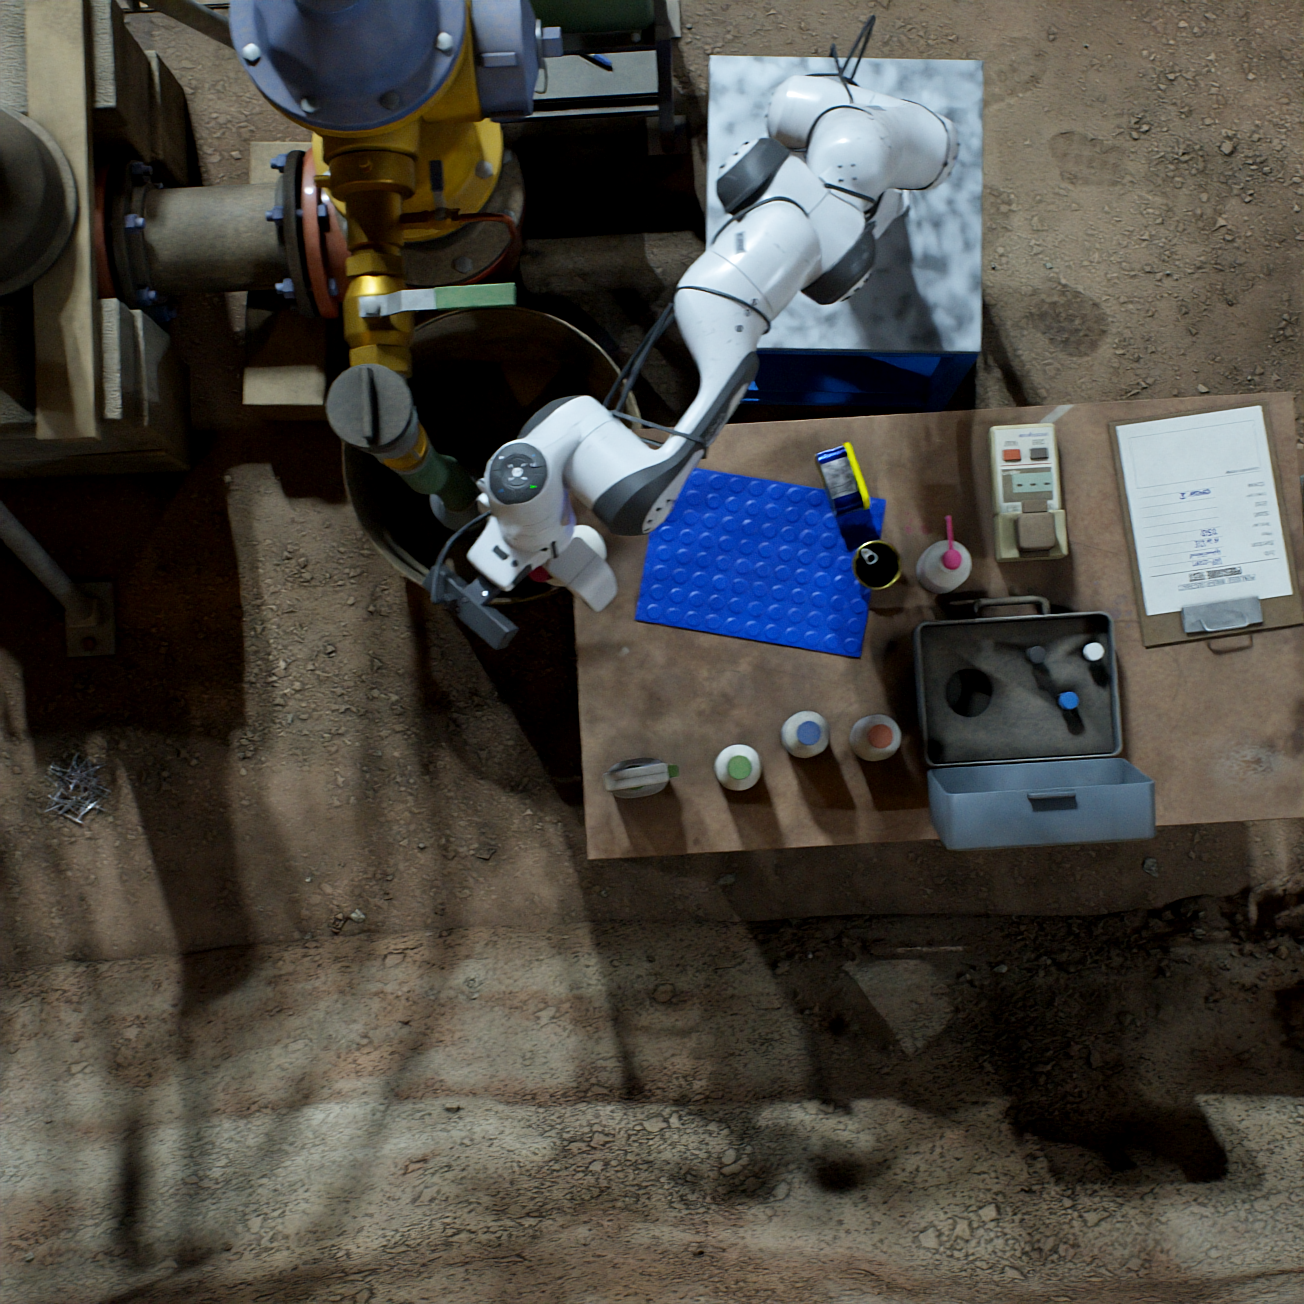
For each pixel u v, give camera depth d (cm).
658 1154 315.1
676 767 272.3
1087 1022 345.9
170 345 355.0
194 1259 299.5
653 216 377.7
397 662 371.7
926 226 312.3
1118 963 357.7
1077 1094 329.0
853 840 293.7
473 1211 300.5
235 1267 295.3
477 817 369.8
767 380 353.2
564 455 235.1
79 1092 340.3
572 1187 306.4
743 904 368.7
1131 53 379.9
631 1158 314.1
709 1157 314.4
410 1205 304.9
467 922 368.4
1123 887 369.0
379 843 369.3
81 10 327.1
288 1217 304.3
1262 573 295.9
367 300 260.1
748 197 247.0
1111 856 369.4
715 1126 323.2
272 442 374.6
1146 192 378.1
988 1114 324.3
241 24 254.5
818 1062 337.0
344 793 370.0
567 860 369.2
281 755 370.5
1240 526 296.4
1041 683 291.5
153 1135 328.7
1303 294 376.7
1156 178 378.3
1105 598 296.2
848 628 295.5
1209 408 297.8
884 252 312.0
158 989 359.3
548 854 369.3
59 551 373.0
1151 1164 315.1
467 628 372.2
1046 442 294.1
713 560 296.2
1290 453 297.7
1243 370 375.7
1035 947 361.3
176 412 363.1
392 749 370.6
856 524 296.6
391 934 367.7
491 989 353.8
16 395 326.4
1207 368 375.7
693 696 295.1
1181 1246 299.9
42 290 323.8
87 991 359.3
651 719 294.9
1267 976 353.4
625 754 294.5
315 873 368.9
